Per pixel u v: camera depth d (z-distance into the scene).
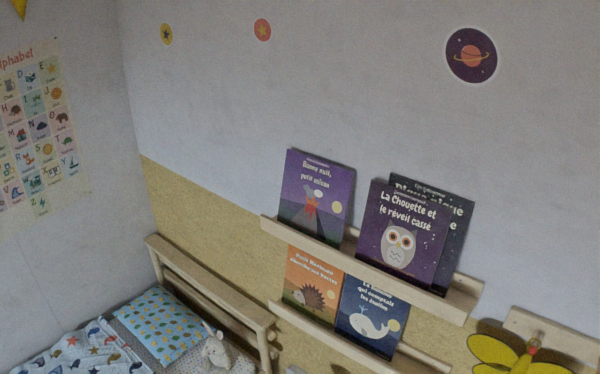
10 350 1.475
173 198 1.753
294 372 1.632
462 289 0.932
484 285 0.898
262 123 1.183
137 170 1.835
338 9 0.867
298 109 1.071
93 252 1.759
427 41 0.766
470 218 0.850
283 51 1.022
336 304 1.237
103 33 1.483
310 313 1.314
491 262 0.863
